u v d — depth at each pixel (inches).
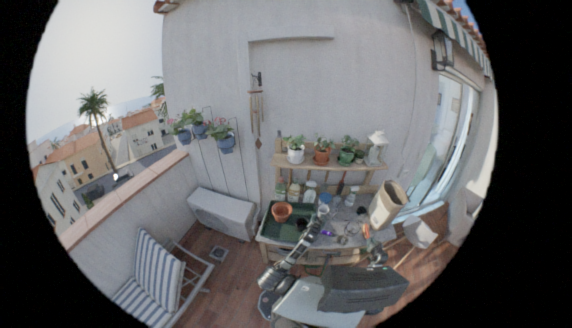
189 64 40.73
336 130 33.43
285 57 31.77
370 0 18.32
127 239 16.82
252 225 47.53
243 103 36.57
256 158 41.47
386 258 7.54
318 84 31.45
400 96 24.16
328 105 32.23
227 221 42.43
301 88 33.09
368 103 28.44
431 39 12.53
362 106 29.25
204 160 52.75
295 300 5.01
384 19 19.00
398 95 24.37
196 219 54.75
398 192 19.96
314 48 28.87
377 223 19.18
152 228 29.22
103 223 11.32
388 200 18.32
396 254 17.06
